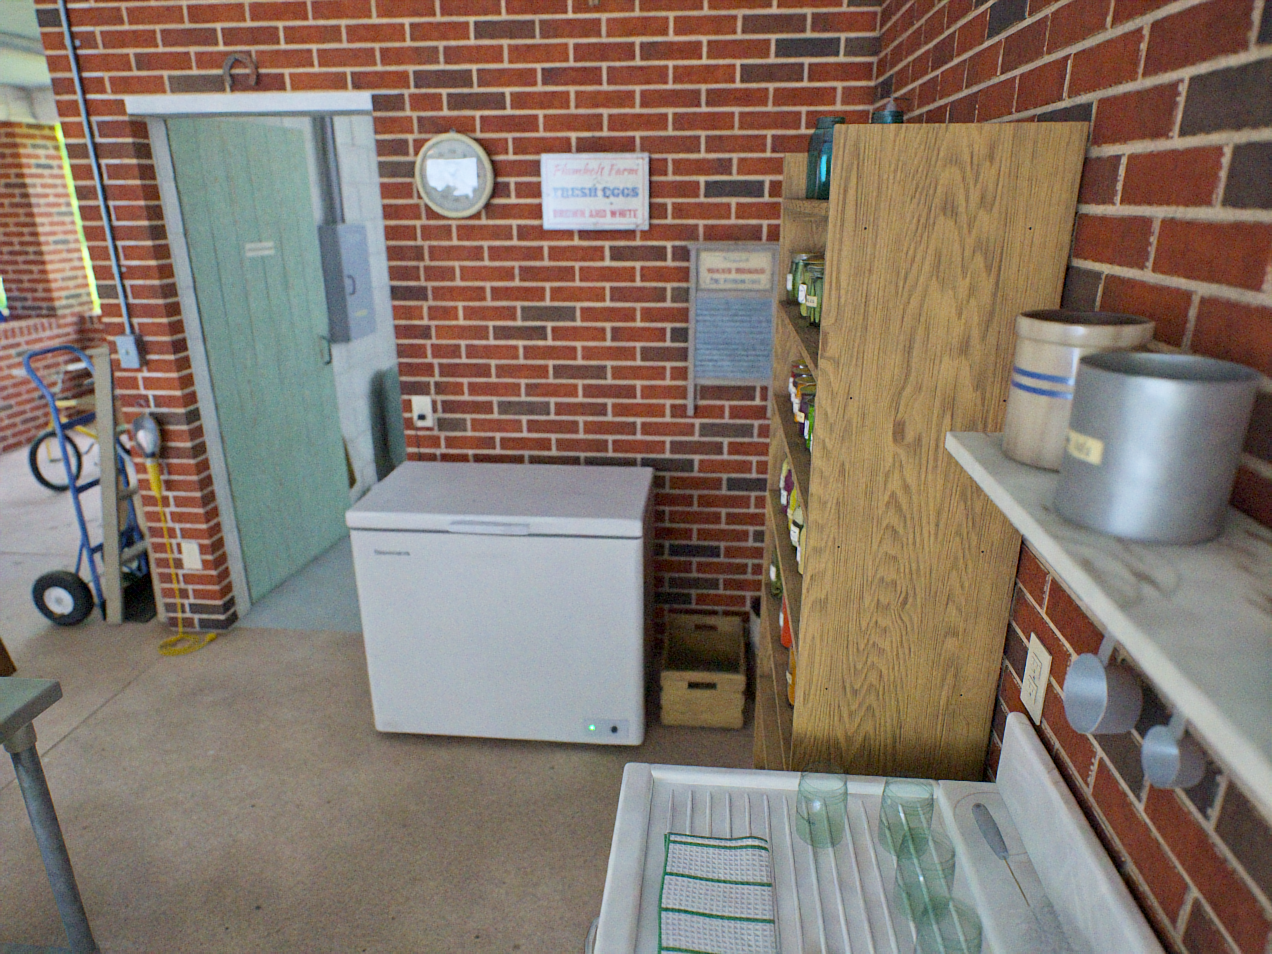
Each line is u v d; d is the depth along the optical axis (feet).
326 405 13.878
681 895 3.521
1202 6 2.733
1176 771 2.395
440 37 8.788
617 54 8.685
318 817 8.138
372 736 9.355
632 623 8.467
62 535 14.942
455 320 9.797
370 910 7.076
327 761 8.944
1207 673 1.618
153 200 9.827
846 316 3.860
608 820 8.084
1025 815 3.750
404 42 8.845
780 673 6.146
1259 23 2.435
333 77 9.024
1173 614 1.845
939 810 4.044
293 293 12.790
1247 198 2.474
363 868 7.519
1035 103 4.164
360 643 11.298
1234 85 2.552
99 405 10.819
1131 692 2.825
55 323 21.102
